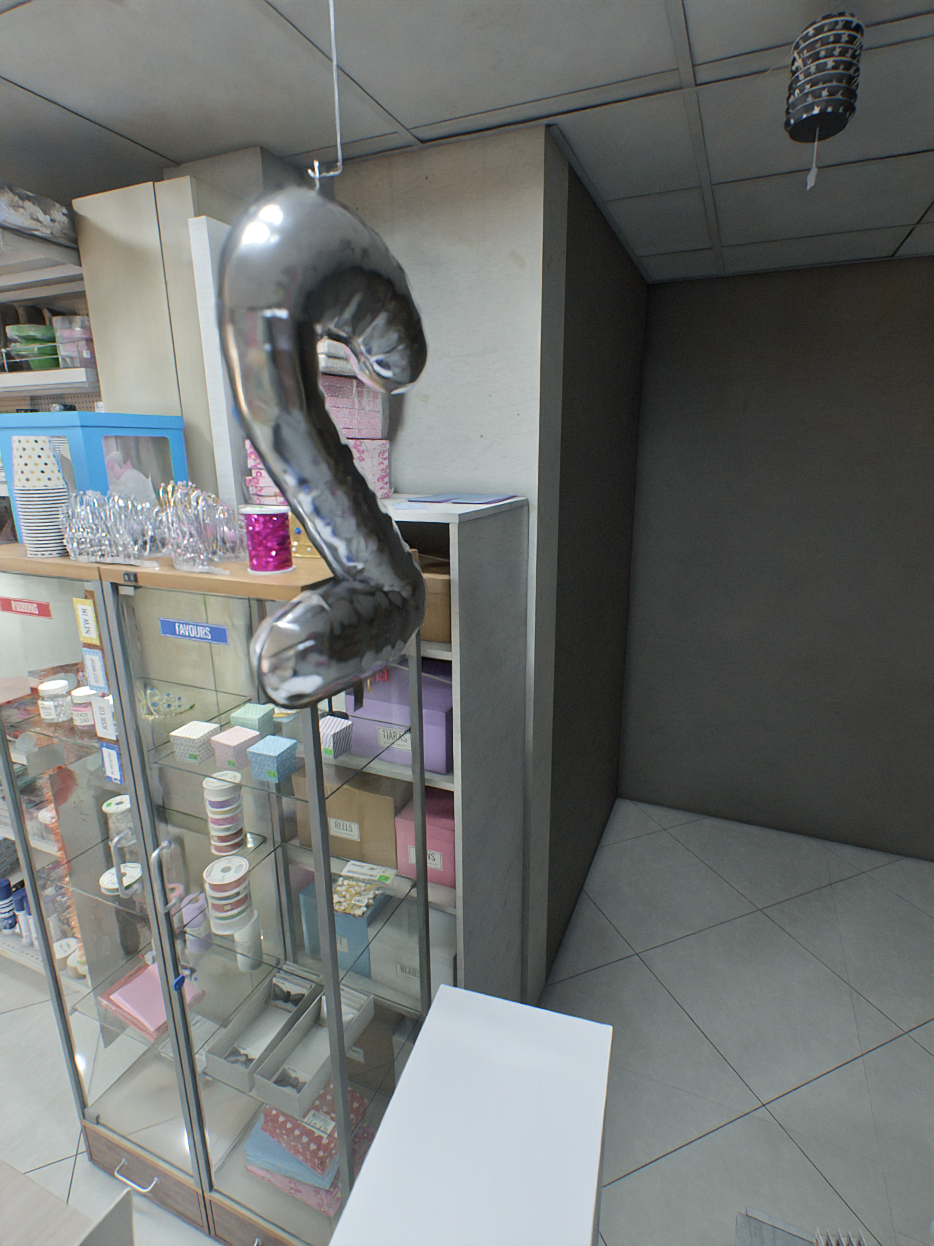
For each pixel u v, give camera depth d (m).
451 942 1.575
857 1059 1.925
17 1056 1.950
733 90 1.243
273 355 0.644
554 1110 0.903
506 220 1.438
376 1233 0.763
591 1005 2.116
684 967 2.267
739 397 2.678
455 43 1.092
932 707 2.680
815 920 2.487
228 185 1.515
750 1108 1.784
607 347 2.121
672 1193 1.583
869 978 2.216
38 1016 2.087
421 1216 0.779
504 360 1.518
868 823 2.897
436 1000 1.083
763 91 1.248
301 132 1.398
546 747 1.893
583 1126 0.881
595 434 2.084
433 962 1.560
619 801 3.327
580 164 1.565
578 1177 0.820
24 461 1.118
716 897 2.617
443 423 1.619
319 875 1.040
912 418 2.463
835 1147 1.684
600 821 2.947
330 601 0.795
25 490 1.127
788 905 2.569
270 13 1.009
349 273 0.719
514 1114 0.898
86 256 1.421
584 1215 0.779
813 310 2.502
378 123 1.360
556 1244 0.751
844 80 0.969
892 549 2.596
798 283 2.500
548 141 1.392
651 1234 1.501
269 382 0.652
